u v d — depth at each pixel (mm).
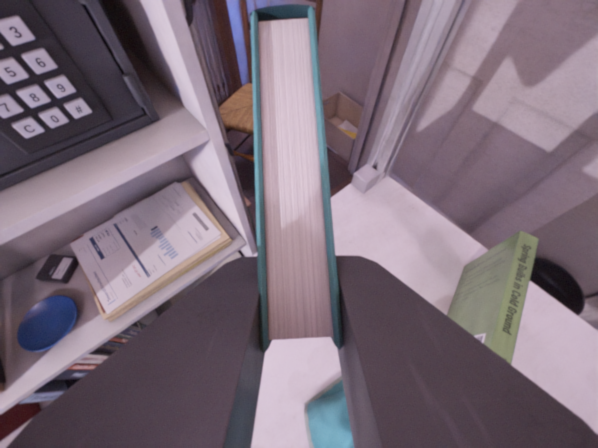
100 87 281
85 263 578
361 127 1425
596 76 633
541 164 820
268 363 376
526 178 876
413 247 469
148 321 751
